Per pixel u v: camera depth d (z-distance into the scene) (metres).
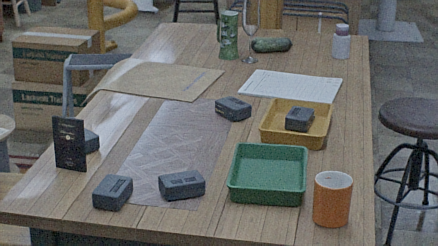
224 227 1.486
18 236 1.957
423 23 5.667
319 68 2.389
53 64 3.528
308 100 2.106
